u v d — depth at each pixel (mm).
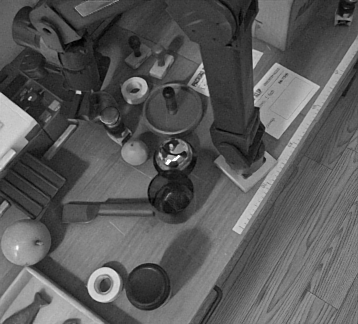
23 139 705
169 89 718
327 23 837
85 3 454
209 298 1298
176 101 791
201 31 387
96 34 878
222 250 664
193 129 763
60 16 511
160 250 677
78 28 505
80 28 504
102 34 890
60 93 844
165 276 555
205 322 707
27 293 667
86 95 680
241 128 561
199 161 738
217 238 674
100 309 648
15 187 695
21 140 702
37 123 716
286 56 814
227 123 562
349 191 1595
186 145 713
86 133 794
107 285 663
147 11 914
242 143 586
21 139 701
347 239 1517
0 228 729
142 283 554
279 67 804
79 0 452
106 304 650
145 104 781
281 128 746
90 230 707
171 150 702
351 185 1604
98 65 718
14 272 691
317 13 852
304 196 1608
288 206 1599
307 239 1535
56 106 746
